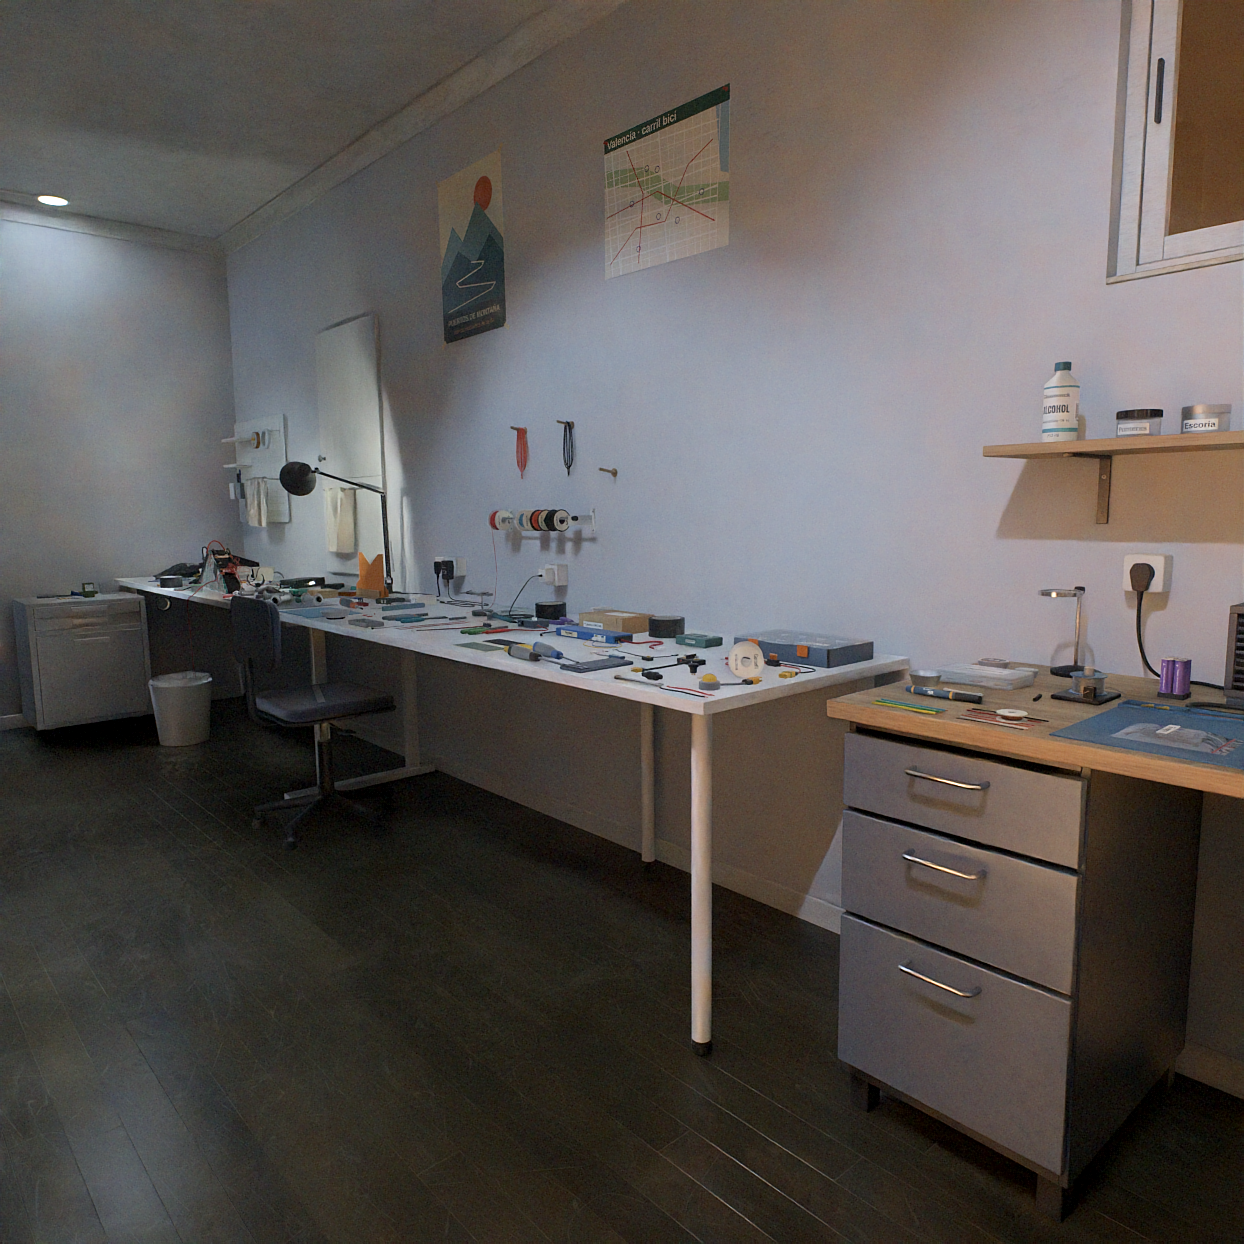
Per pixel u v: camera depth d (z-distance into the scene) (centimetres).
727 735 254.0
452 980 209.7
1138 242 170.1
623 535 279.1
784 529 232.3
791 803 238.9
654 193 255.6
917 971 148.0
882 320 205.9
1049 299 178.2
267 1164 151.2
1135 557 166.8
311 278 428.7
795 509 229.1
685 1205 141.4
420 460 367.8
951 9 187.4
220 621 525.2
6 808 335.9
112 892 260.4
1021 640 188.7
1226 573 160.0
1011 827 133.7
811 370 221.6
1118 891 137.7
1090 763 122.4
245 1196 144.2
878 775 150.2
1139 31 166.2
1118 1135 155.9
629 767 287.2
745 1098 166.8
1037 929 132.2
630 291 266.8
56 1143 156.8
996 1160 150.3
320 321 425.7
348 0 267.7
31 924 240.7
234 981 210.3
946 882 142.6
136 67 306.5
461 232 330.1
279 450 472.1
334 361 413.5
